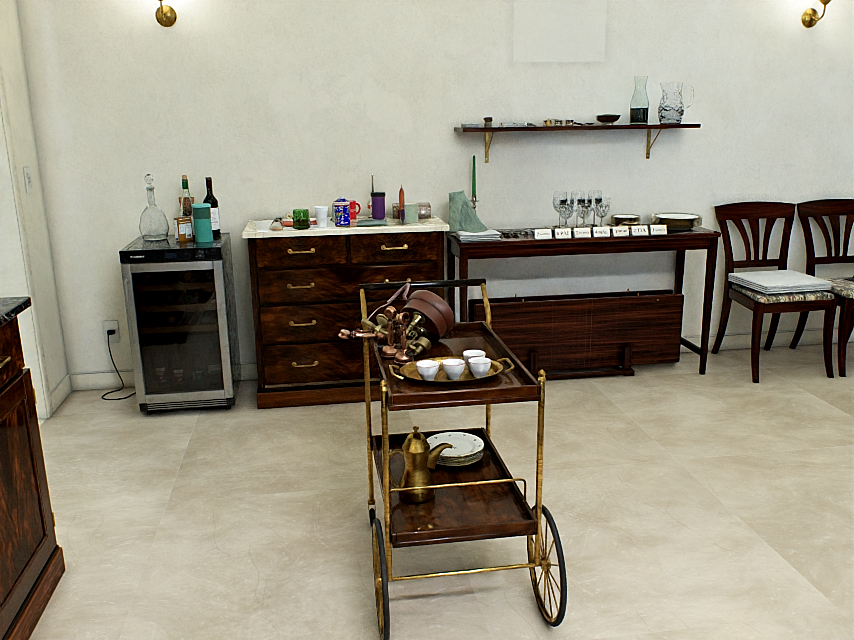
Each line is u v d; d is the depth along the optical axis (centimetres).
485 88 414.6
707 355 464.6
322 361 389.6
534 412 380.3
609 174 437.0
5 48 354.2
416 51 404.4
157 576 248.8
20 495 222.8
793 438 345.7
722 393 401.9
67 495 303.4
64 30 377.1
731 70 432.5
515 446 341.8
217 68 391.9
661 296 429.4
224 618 227.4
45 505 240.7
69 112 386.6
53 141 388.9
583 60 418.7
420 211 404.8
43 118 385.5
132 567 254.0
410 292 387.4
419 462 230.2
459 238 392.7
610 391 407.2
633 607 229.6
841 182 459.9
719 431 354.4
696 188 447.0
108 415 384.7
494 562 253.7
